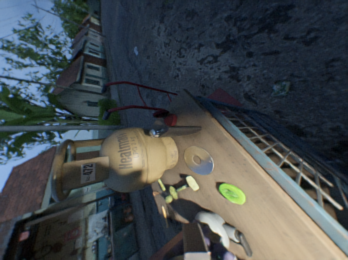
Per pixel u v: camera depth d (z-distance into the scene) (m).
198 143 0.284
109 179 0.242
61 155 0.206
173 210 0.375
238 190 0.198
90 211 3.708
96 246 3.335
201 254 0.057
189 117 0.311
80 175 0.210
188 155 0.310
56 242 3.085
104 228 3.454
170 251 0.085
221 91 1.177
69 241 3.190
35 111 4.684
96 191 4.268
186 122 0.322
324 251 0.127
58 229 3.255
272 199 0.164
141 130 0.323
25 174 4.250
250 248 0.181
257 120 0.537
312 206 0.166
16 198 3.769
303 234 0.140
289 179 0.192
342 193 0.264
